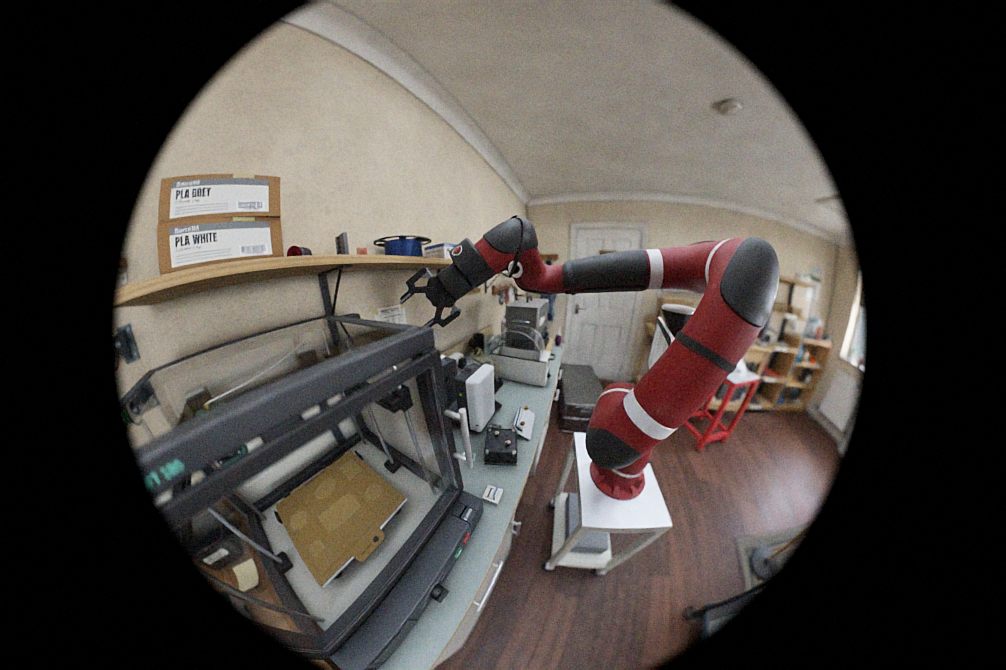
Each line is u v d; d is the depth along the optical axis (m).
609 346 2.227
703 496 0.724
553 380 0.880
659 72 0.296
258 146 0.199
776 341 1.058
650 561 0.513
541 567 0.634
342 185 0.437
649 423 0.240
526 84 0.548
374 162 0.504
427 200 0.771
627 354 2.132
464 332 1.218
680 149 0.735
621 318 2.065
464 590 0.192
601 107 0.620
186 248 0.091
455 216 0.975
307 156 0.317
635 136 0.773
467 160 0.975
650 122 0.616
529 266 0.393
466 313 1.214
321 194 0.391
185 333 0.158
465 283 0.382
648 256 0.304
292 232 0.352
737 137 0.384
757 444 0.842
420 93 0.540
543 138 0.969
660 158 0.908
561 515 0.762
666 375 0.226
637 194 1.551
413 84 0.487
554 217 2.058
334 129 0.346
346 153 0.410
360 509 0.240
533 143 1.033
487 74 0.495
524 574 0.608
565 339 2.447
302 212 0.361
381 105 0.435
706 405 1.309
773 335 1.000
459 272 0.368
